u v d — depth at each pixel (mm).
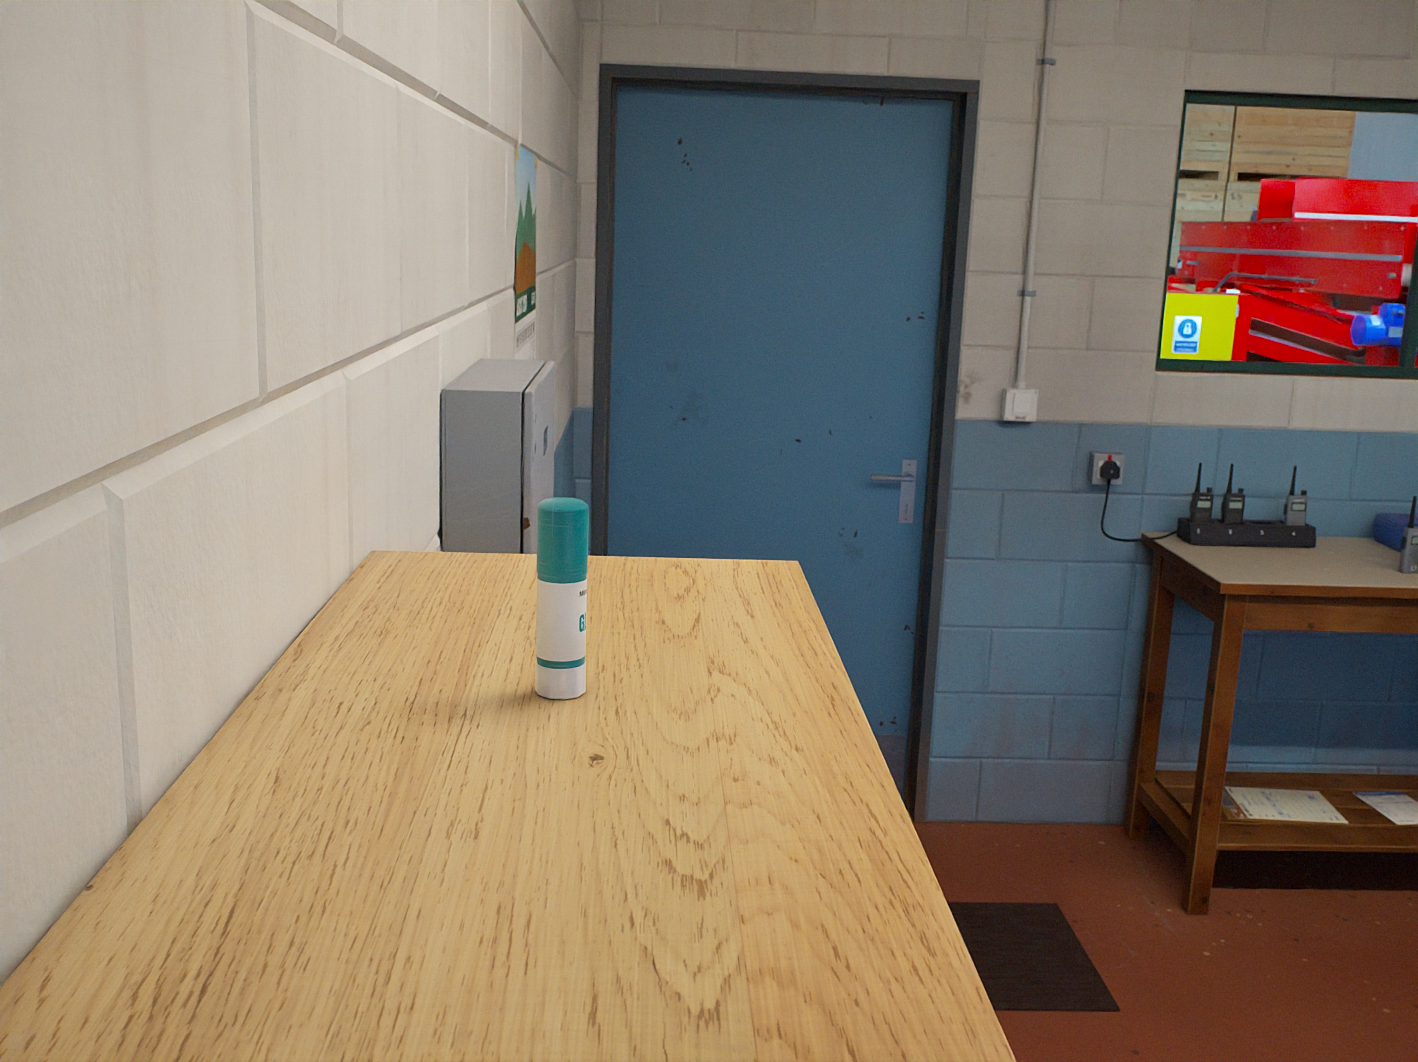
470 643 759
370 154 951
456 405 1302
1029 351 3786
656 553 3971
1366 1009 3158
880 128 3744
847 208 3785
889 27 3585
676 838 528
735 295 3823
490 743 616
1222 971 3299
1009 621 3951
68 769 470
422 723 637
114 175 496
